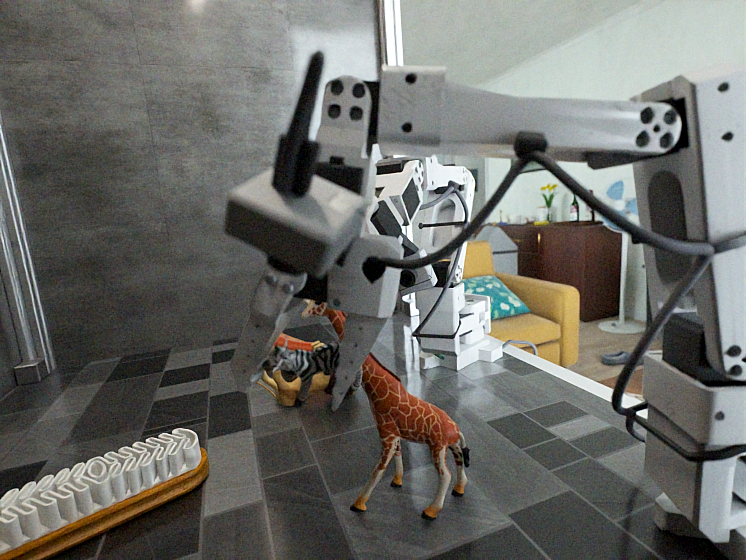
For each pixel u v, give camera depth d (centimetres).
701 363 20.2
